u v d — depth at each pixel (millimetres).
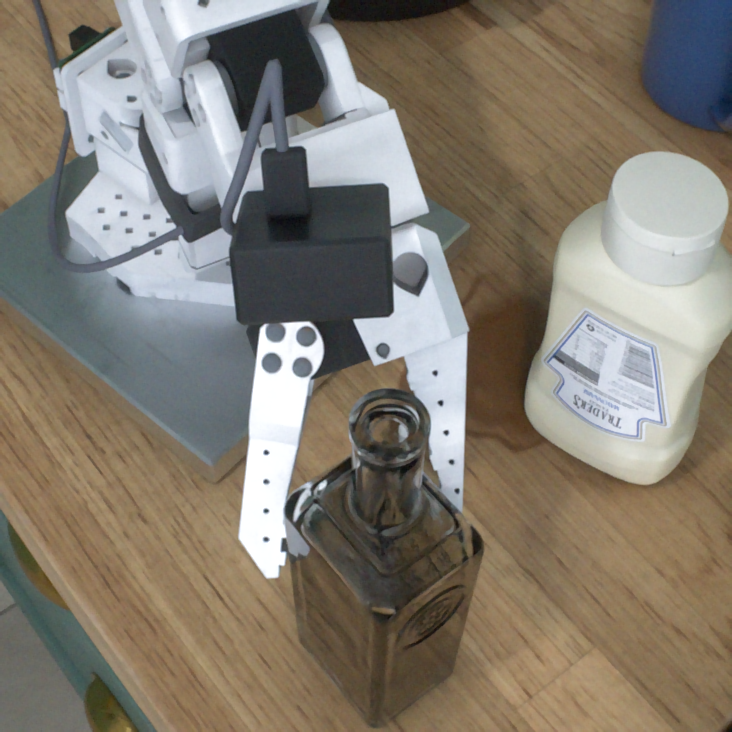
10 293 582
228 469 547
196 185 504
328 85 433
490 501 544
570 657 504
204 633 507
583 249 470
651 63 670
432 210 615
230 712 489
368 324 425
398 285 428
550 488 548
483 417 568
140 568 523
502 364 584
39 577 757
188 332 571
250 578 522
